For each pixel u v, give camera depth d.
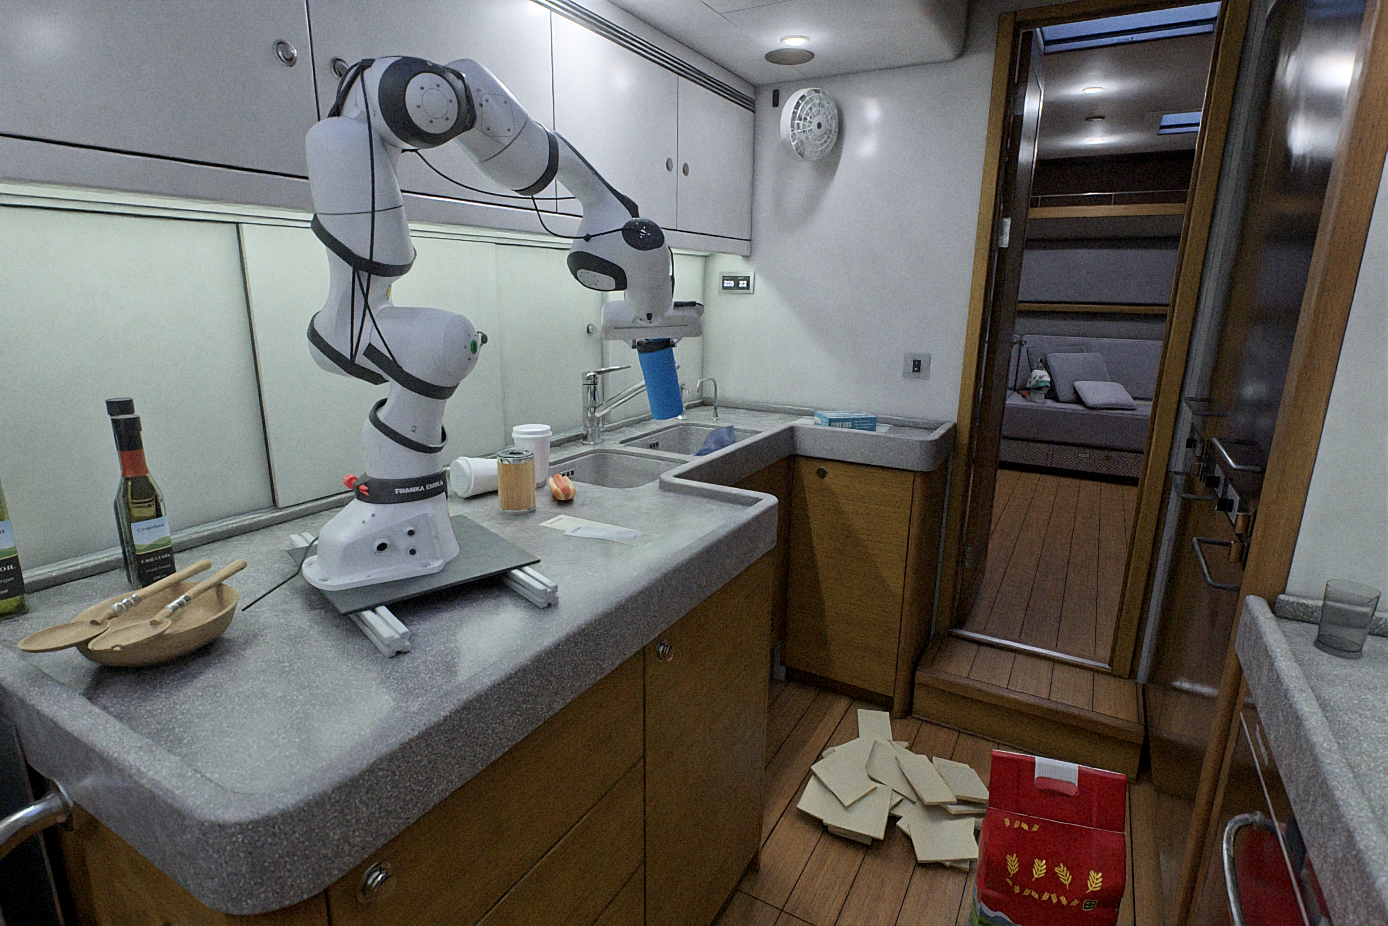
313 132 0.882
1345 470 0.980
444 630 0.959
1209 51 2.573
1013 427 4.701
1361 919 0.562
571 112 1.672
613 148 1.825
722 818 1.463
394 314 1.003
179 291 1.199
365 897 0.685
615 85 1.799
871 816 1.782
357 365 1.009
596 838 1.043
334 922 0.660
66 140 0.885
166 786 0.615
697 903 1.406
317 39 1.137
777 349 2.625
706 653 1.291
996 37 2.085
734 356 2.718
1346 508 0.987
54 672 0.843
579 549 1.258
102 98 0.910
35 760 0.767
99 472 1.134
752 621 1.465
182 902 0.676
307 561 1.070
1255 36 1.807
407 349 0.985
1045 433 4.613
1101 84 3.006
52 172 0.877
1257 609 1.014
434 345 0.982
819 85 2.361
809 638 2.426
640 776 1.135
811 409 2.583
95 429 1.122
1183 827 1.329
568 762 0.956
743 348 2.693
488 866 0.840
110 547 1.161
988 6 2.080
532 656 0.841
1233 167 1.880
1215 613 1.330
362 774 0.648
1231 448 1.409
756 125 2.494
